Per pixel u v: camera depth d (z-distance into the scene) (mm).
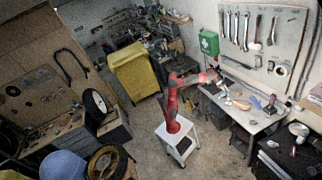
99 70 6147
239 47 1643
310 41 1002
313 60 1063
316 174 1021
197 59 2840
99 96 2806
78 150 2722
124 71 3055
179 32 2984
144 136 2922
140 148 2748
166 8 2999
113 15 5607
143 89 3435
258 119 1522
